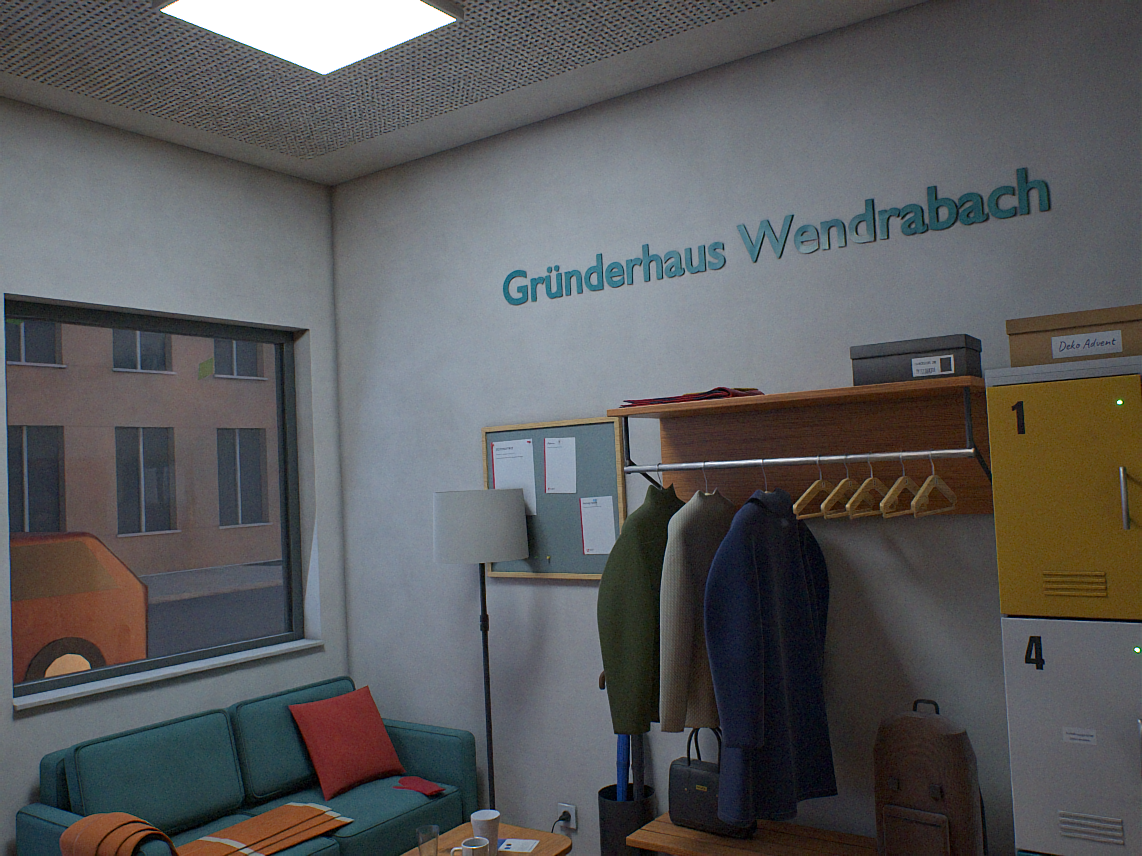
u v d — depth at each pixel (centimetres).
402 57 318.5
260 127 373.8
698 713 287.8
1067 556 227.5
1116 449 221.9
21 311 344.3
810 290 316.9
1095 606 224.1
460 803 374.8
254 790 360.4
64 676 349.8
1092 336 231.2
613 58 327.1
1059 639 228.4
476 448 398.4
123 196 367.0
